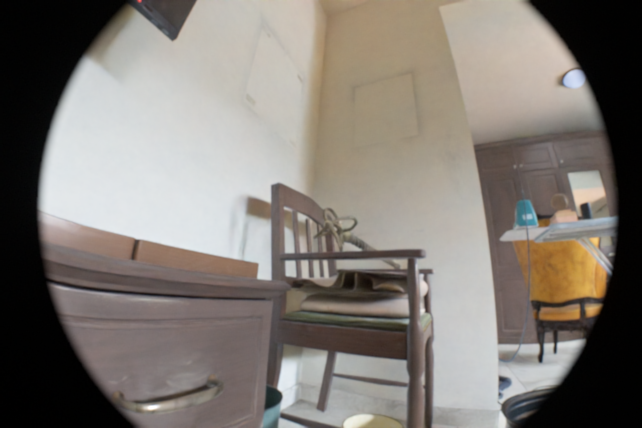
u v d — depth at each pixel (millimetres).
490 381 897
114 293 221
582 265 1515
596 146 2600
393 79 1557
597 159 2563
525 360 1809
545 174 2825
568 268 1569
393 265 1050
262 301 420
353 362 1147
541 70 2331
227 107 946
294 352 1201
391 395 1034
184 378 273
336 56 1851
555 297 1623
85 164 505
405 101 1469
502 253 2800
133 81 615
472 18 1951
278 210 899
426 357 963
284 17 1401
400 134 1416
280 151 1257
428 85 1436
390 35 1692
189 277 278
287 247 1236
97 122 530
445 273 1104
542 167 2862
